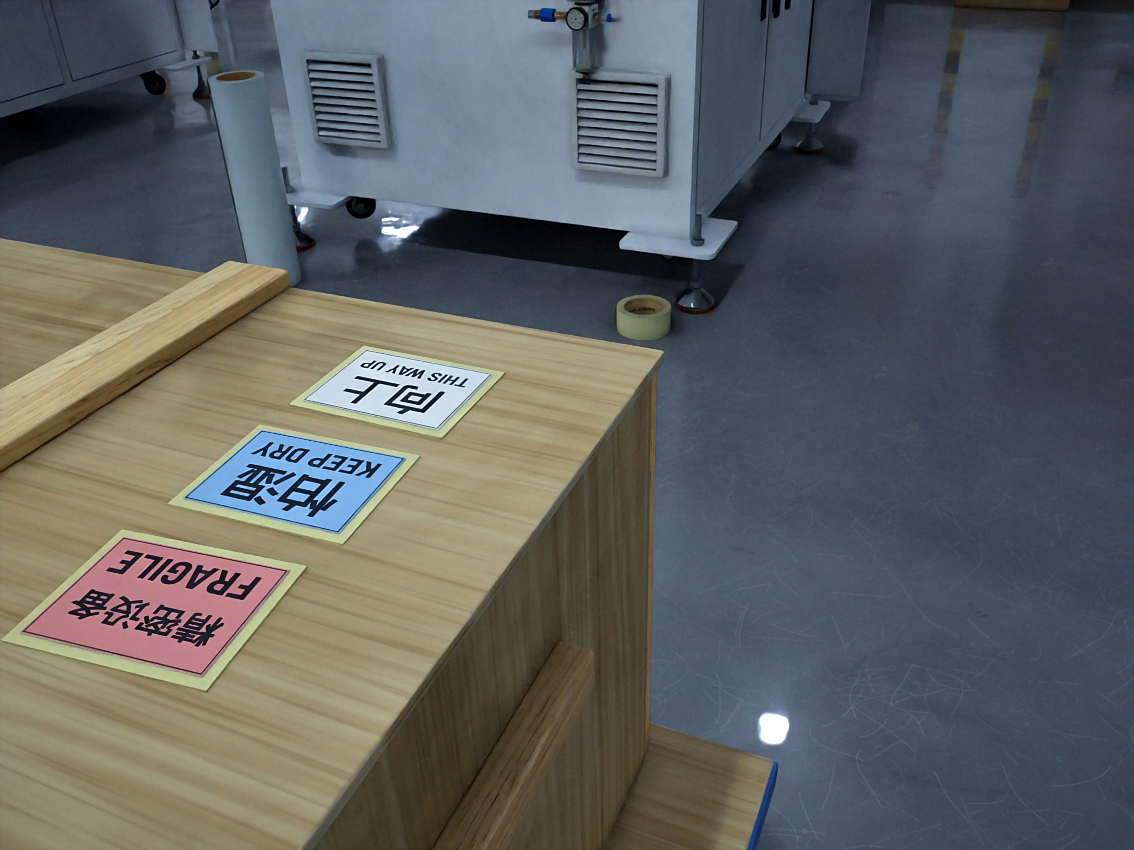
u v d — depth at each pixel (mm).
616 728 777
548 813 653
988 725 1114
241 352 698
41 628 461
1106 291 2064
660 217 2022
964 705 1140
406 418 611
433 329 719
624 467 663
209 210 2653
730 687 1174
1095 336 1896
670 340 1933
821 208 2527
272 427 609
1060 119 3150
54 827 372
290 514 531
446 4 1974
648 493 732
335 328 725
